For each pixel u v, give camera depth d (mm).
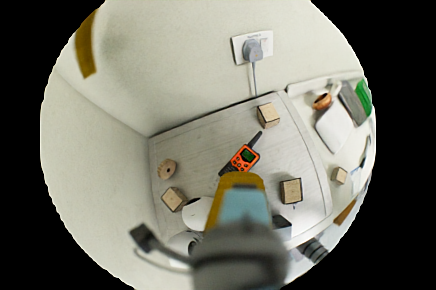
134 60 259
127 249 231
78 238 92
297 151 349
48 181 83
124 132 439
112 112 382
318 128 411
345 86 430
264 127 395
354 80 404
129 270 169
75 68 184
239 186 134
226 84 414
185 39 252
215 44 280
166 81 348
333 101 407
